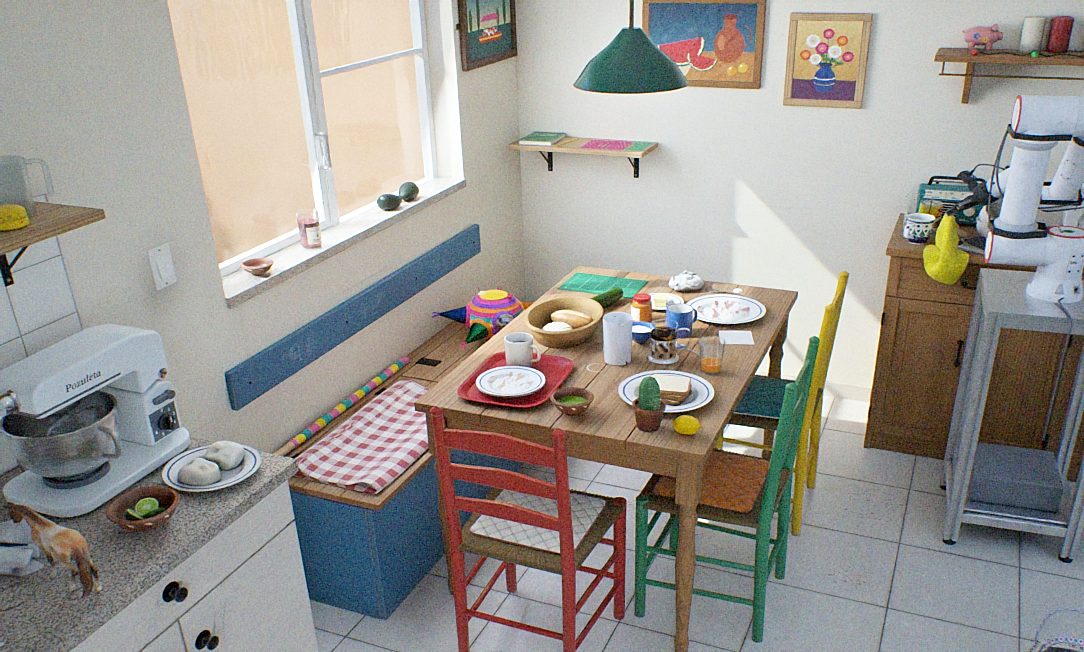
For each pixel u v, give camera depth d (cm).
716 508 264.9
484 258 406.6
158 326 244.5
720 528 304.3
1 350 204.3
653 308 319.9
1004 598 291.0
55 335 216.1
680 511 251.3
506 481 234.5
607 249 425.2
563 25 389.2
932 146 354.5
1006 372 337.6
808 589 297.1
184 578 190.7
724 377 275.4
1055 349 327.0
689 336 283.6
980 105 342.4
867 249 380.3
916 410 356.7
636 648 275.4
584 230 425.6
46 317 213.2
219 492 200.9
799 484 312.9
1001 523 306.5
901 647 273.0
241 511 197.9
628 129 397.4
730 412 258.0
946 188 349.1
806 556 312.2
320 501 277.0
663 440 243.6
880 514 332.6
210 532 190.2
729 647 274.8
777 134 374.6
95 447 193.7
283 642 225.4
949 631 278.4
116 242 228.0
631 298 332.9
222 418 272.3
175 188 242.2
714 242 404.1
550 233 432.9
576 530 255.0
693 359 286.9
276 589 219.5
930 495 342.4
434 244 366.0
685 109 384.5
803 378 256.2
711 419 253.0
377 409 315.6
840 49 350.9
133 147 228.1
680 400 259.1
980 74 338.2
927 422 357.1
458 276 387.9
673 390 259.8
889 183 366.2
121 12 218.8
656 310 322.6
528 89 407.1
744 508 262.4
